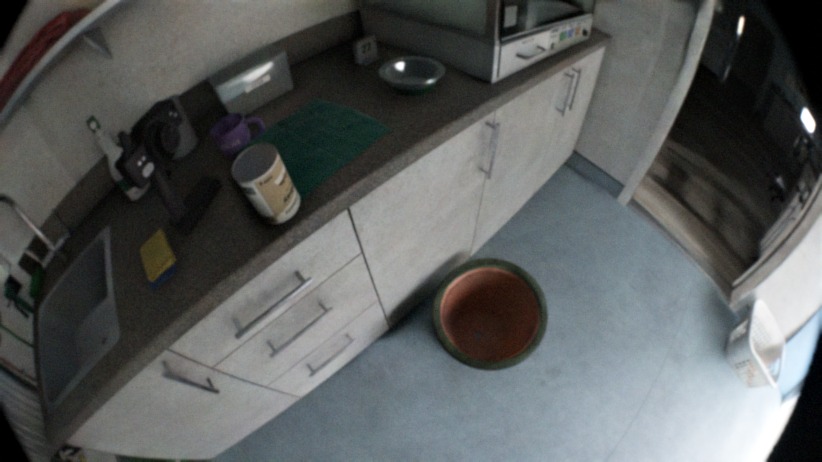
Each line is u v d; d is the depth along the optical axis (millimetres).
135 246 489
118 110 536
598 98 1297
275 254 476
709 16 496
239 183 399
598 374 1043
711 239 1302
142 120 355
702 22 548
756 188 1485
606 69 1149
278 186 429
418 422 1044
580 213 1528
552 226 1498
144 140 346
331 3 790
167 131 378
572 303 1252
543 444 919
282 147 593
